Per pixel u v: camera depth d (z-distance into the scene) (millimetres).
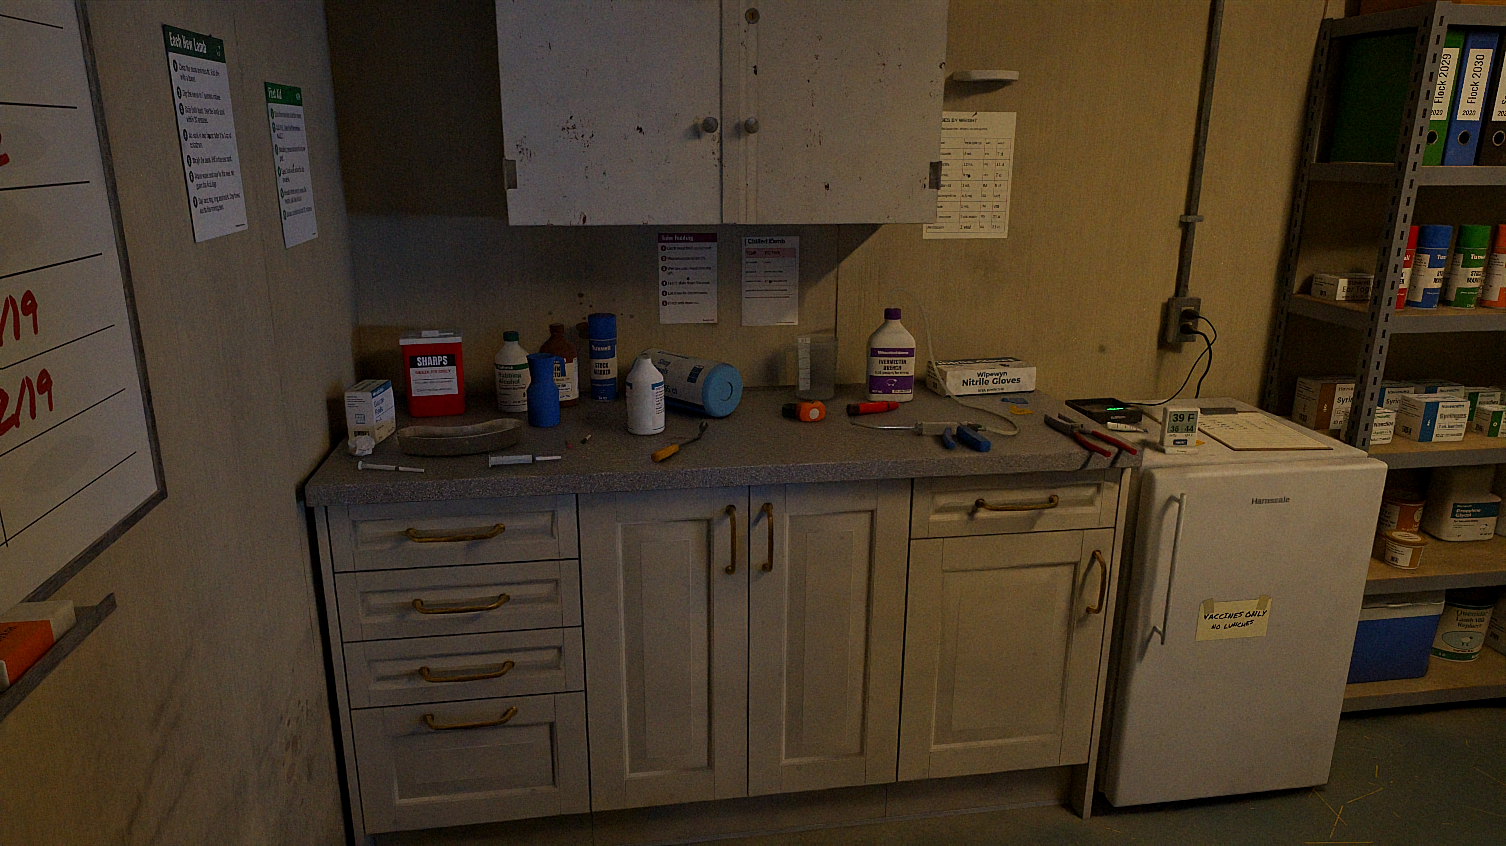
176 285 1288
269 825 1558
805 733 2090
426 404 2160
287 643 1679
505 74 1903
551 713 1980
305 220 1869
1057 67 2375
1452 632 2766
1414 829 2252
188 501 1300
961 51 2328
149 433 1160
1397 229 2246
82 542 1007
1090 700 2185
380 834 2064
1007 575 2070
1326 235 2612
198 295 1358
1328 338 2697
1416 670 2689
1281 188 2554
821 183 2058
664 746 2044
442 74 2160
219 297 1434
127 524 1091
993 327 2530
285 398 1718
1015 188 2440
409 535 1812
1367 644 2634
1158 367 2637
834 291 2436
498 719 1926
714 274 2374
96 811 1040
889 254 2433
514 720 1971
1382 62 2324
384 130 2172
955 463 1930
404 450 1903
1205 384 2674
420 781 1975
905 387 2314
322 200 2001
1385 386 2630
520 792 2019
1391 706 2631
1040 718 2178
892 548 2003
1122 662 2184
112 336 1085
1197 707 2210
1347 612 2205
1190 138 2478
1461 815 2300
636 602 1948
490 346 2337
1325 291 2535
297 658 1730
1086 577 2096
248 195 1571
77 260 1018
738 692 2036
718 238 2355
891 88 2028
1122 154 2460
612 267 2333
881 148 2058
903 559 2014
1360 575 2183
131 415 1122
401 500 1772
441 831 2085
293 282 1788
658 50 1936
